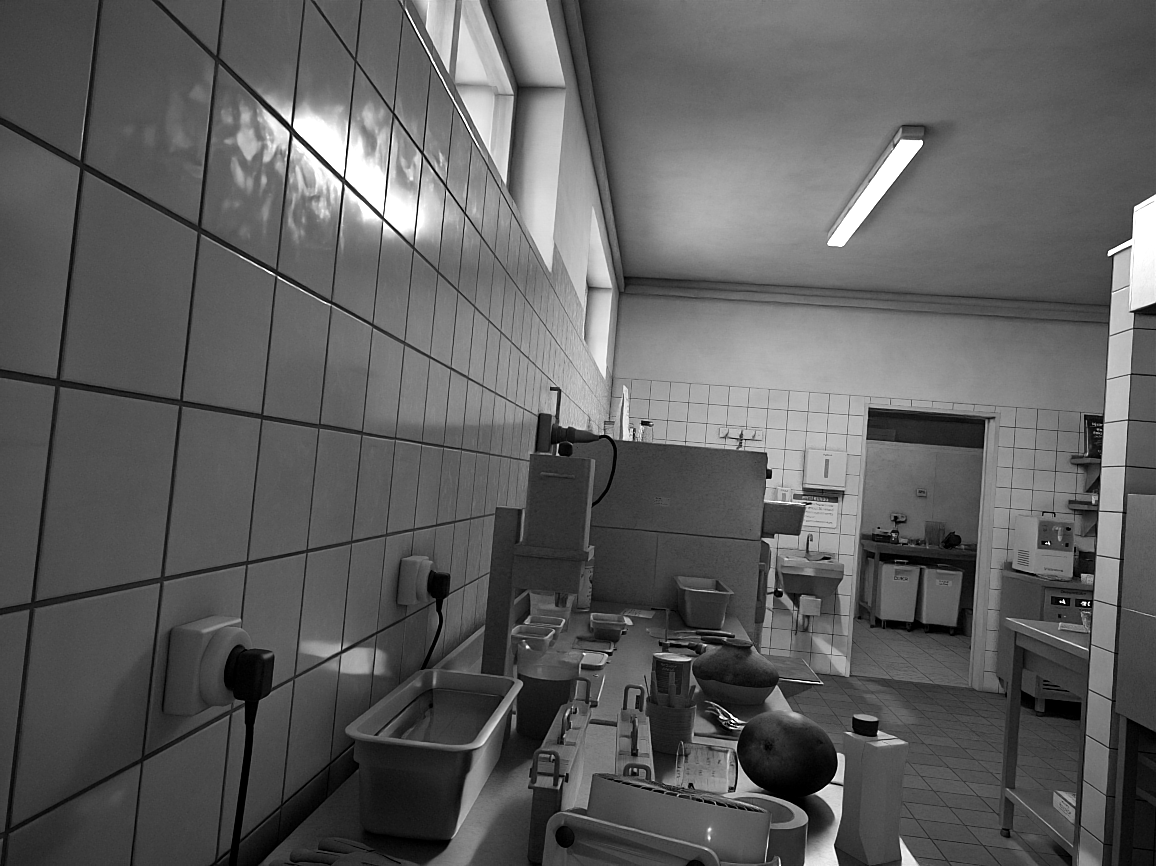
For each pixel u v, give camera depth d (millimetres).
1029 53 2937
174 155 687
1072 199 4247
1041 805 3303
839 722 5030
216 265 763
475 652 1904
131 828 704
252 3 789
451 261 1566
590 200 3969
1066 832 3044
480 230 1776
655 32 3011
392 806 982
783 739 1208
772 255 5717
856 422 6424
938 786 4033
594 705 1634
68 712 614
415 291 1361
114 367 634
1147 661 2542
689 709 1395
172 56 674
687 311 6609
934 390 6382
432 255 1440
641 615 2781
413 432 1413
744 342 6550
